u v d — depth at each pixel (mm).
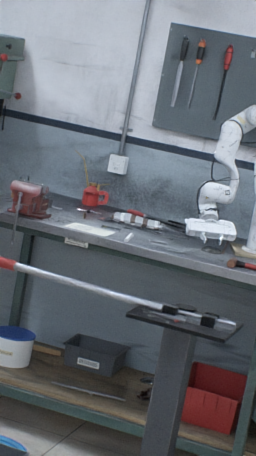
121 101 5042
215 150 4924
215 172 4935
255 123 4481
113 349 5134
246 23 4814
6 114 5236
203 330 3007
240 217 4922
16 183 4500
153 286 5094
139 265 5105
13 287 5329
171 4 4914
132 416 4529
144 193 5055
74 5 5063
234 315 4983
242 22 4819
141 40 4953
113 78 5042
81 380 4847
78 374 4918
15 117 5223
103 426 4917
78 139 5132
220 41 4842
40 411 4958
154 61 4969
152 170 5031
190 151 4962
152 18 4949
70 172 5164
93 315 5209
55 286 5256
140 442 4812
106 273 5163
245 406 4319
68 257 5217
